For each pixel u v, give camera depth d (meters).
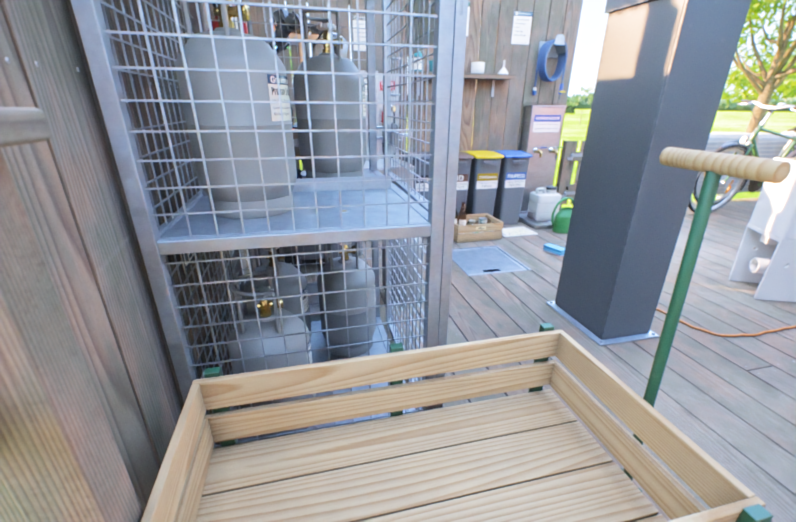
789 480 1.156
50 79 0.549
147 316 0.791
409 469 0.808
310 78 1.166
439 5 0.715
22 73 0.493
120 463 0.490
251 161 0.855
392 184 1.325
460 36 0.747
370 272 1.539
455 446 0.864
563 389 0.962
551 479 0.789
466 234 3.115
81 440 0.417
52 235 0.522
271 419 0.848
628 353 1.744
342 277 1.464
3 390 0.360
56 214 0.534
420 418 0.940
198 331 1.019
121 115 0.662
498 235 3.202
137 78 0.855
